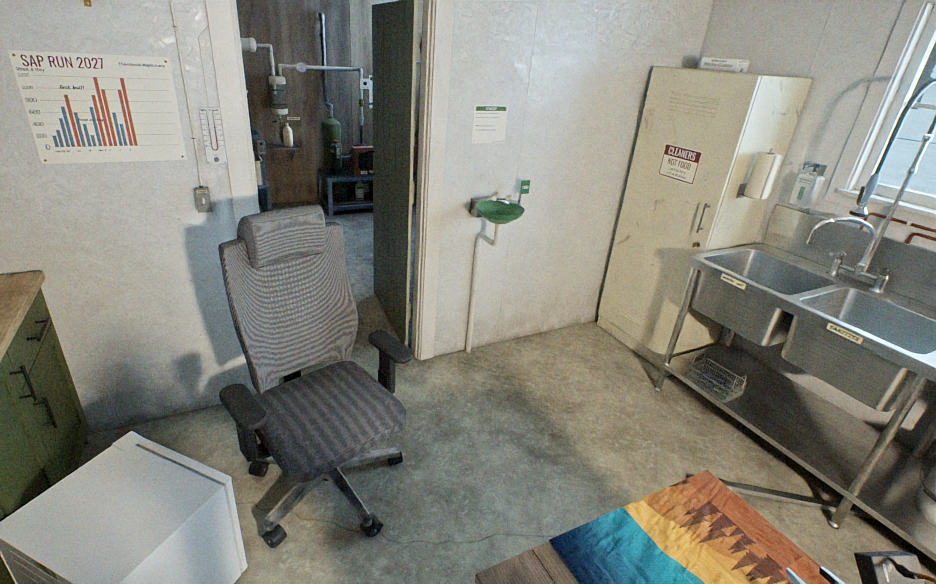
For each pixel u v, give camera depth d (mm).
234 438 2449
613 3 2687
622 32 2791
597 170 3145
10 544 1393
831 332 2068
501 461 2427
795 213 2716
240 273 1785
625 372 3179
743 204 2752
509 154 2804
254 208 2301
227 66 2015
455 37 2387
